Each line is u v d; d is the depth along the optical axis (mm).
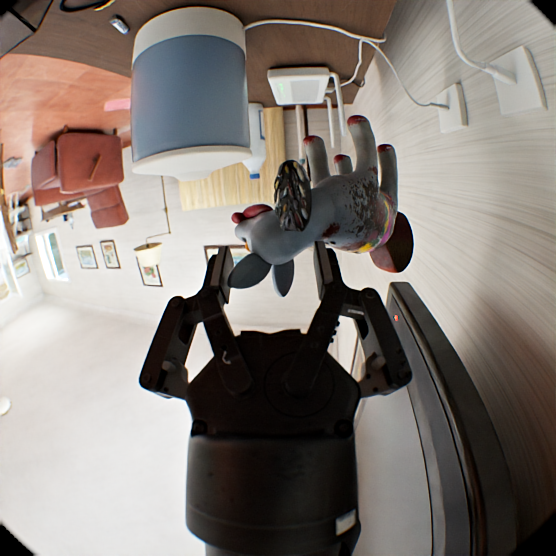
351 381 93
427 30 173
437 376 122
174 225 2536
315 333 105
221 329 109
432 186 349
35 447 848
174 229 2556
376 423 236
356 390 90
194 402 91
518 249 146
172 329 116
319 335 104
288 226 142
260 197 2195
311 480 51
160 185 2375
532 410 84
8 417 944
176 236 2586
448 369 122
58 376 1859
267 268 164
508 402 124
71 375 1935
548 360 85
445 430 90
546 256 104
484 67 81
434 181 338
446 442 84
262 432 80
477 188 213
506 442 99
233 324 2898
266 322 2799
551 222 93
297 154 2008
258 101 573
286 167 128
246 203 2200
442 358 133
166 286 2905
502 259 176
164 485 1028
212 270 150
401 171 506
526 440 72
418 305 205
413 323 182
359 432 314
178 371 107
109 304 3366
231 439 63
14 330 2559
